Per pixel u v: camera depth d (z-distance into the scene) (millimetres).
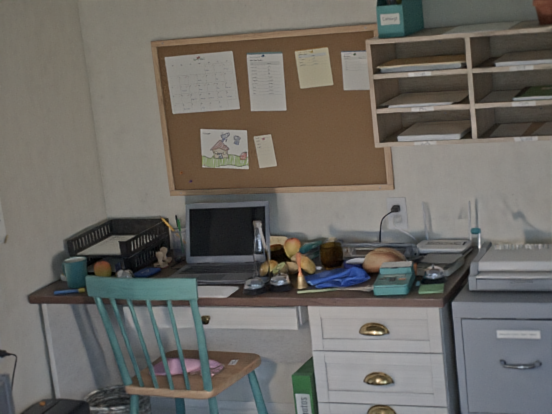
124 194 4958
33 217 4521
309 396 4460
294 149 4640
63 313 4581
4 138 4364
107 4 4792
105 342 4858
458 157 4433
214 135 4744
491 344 3890
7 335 4355
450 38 4041
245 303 4134
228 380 4232
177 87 4754
